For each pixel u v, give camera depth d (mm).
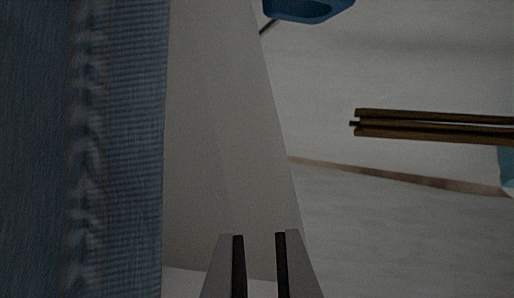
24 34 290
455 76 675
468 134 605
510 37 628
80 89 294
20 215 278
